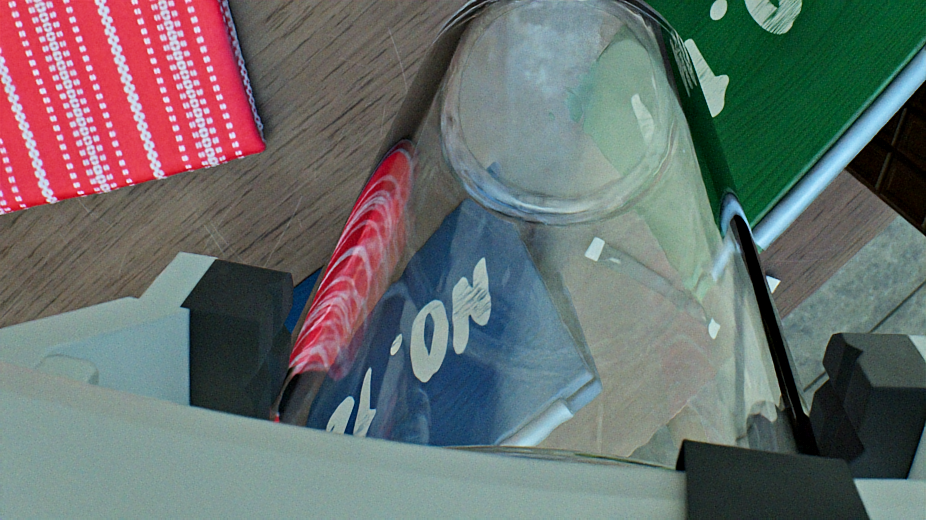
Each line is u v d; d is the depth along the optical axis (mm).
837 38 367
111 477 62
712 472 71
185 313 105
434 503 65
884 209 522
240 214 439
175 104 406
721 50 402
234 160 432
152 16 395
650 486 71
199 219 435
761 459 75
